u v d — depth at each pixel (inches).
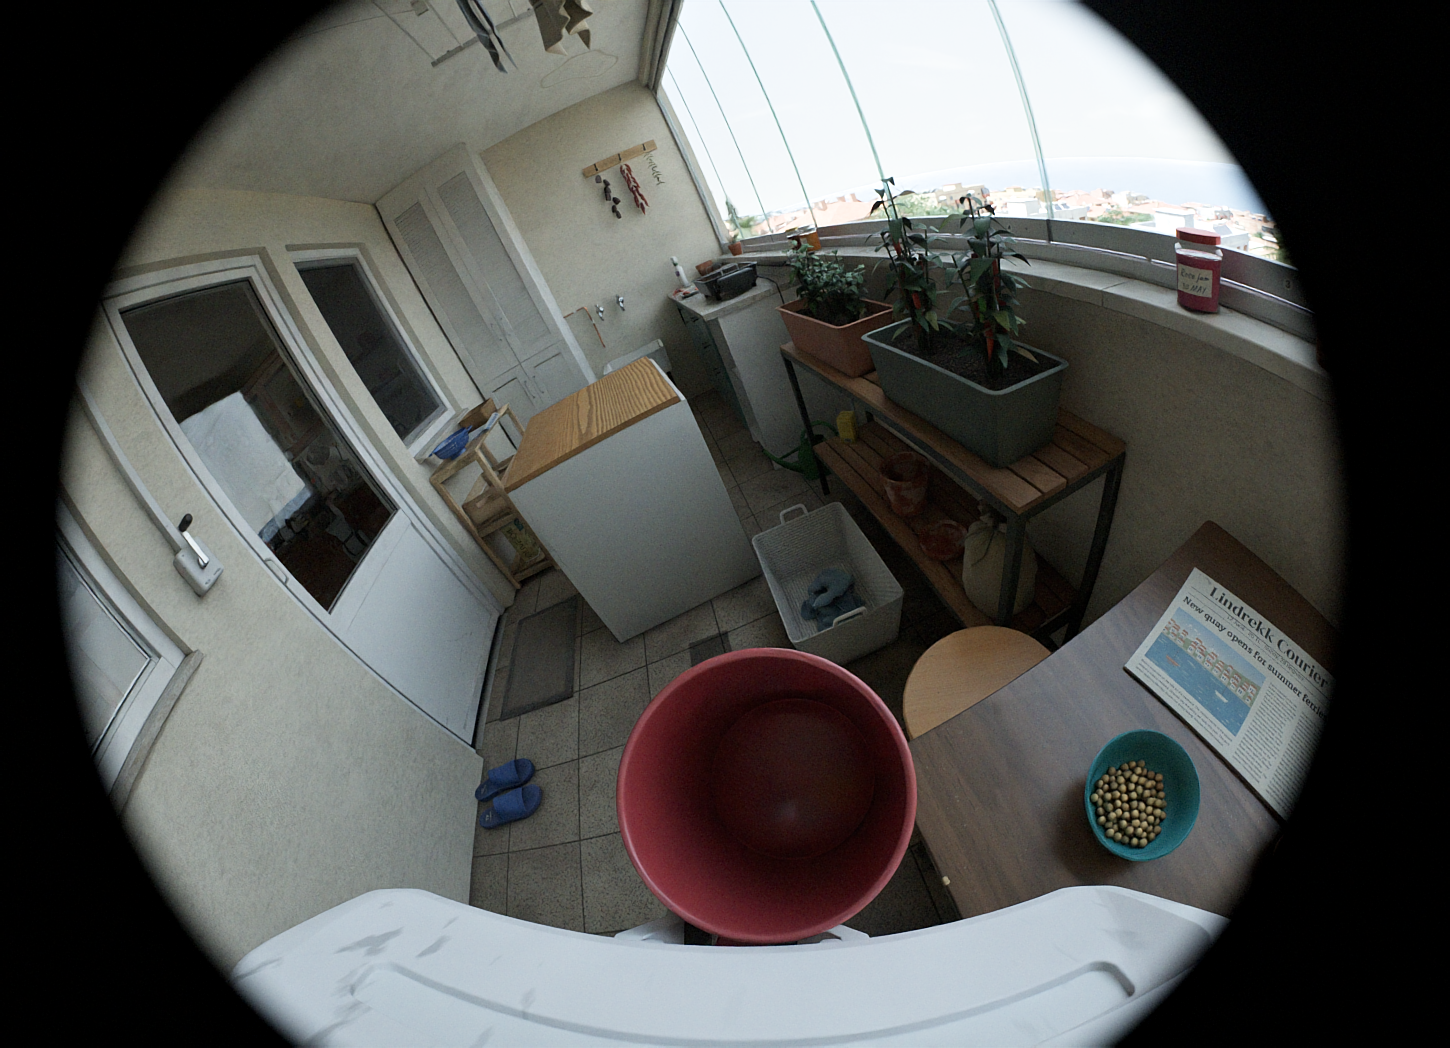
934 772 14.30
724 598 67.32
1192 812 6.81
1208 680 9.99
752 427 98.47
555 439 57.13
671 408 51.09
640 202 104.49
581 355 122.37
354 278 68.44
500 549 94.40
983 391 22.43
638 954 2.82
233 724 24.77
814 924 3.23
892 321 40.05
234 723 24.93
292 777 28.73
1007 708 14.68
